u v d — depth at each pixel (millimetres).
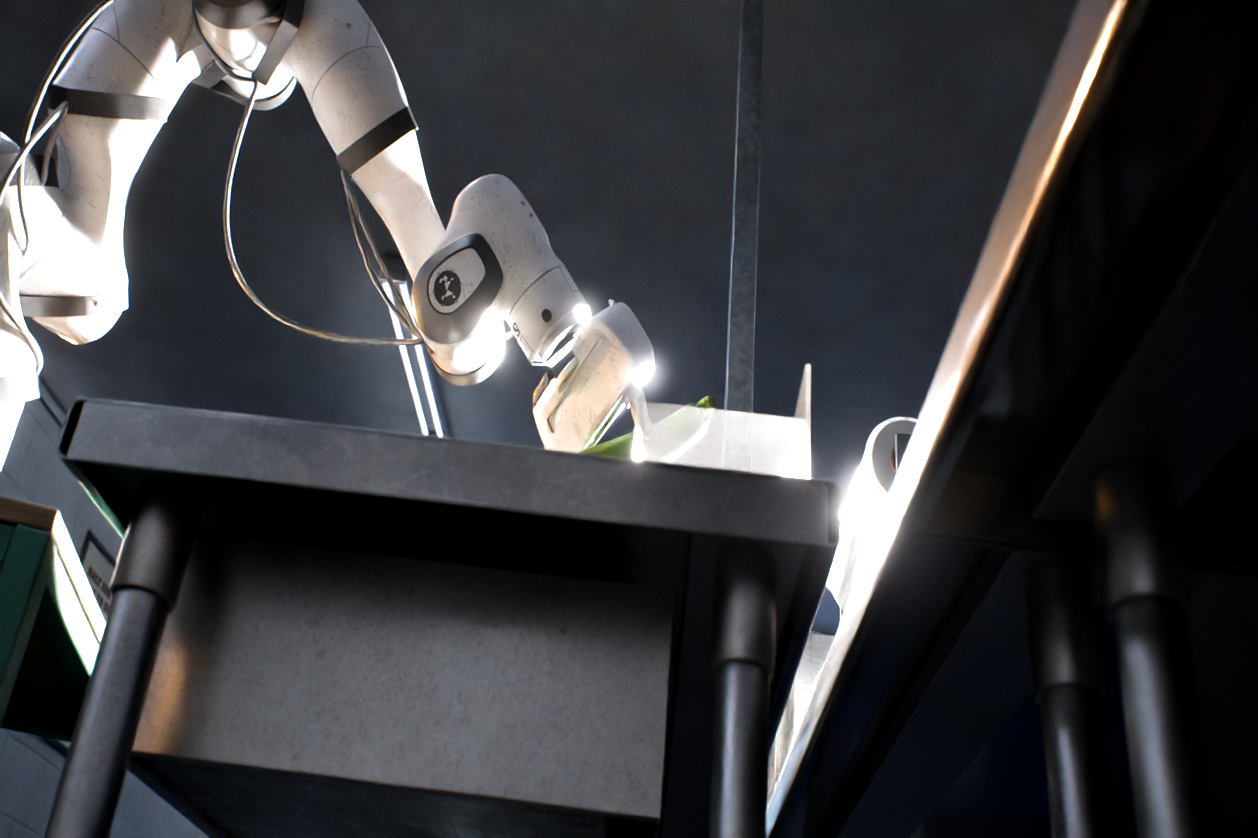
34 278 1135
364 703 799
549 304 1166
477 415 5671
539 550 880
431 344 1184
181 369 5648
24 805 3936
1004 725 1064
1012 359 619
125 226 4785
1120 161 498
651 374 5207
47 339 5569
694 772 1200
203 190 4541
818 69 3702
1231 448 662
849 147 3957
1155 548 605
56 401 6052
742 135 2521
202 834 6921
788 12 3538
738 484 749
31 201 1110
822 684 993
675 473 752
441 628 824
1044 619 730
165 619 775
